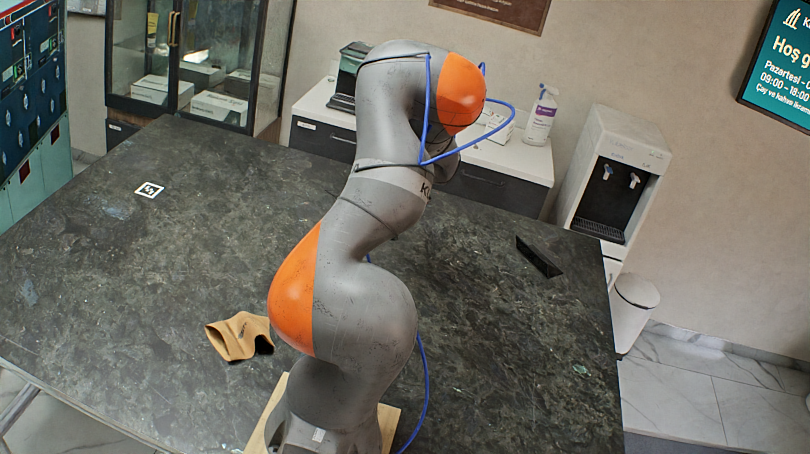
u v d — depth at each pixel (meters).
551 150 2.334
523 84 2.383
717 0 1.992
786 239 2.456
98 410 0.999
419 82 0.916
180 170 1.805
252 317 1.304
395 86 0.918
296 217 1.727
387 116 0.906
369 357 0.828
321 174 1.975
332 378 0.910
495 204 2.191
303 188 1.874
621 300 2.536
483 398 1.278
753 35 2.022
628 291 2.521
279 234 1.637
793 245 2.462
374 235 0.874
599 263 1.878
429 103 0.893
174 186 1.721
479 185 2.163
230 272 1.453
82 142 3.028
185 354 1.190
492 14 2.250
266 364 1.227
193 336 1.240
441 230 1.839
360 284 0.828
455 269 1.679
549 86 2.197
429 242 1.768
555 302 1.644
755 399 2.568
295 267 0.847
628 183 2.209
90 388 1.036
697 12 2.043
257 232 1.621
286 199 1.797
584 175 2.133
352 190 0.883
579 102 2.370
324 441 0.912
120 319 1.219
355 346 0.815
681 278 2.705
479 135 2.289
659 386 2.550
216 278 1.421
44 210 1.465
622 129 2.085
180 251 1.473
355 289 0.822
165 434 1.005
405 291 0.875
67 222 1.450
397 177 0.873
